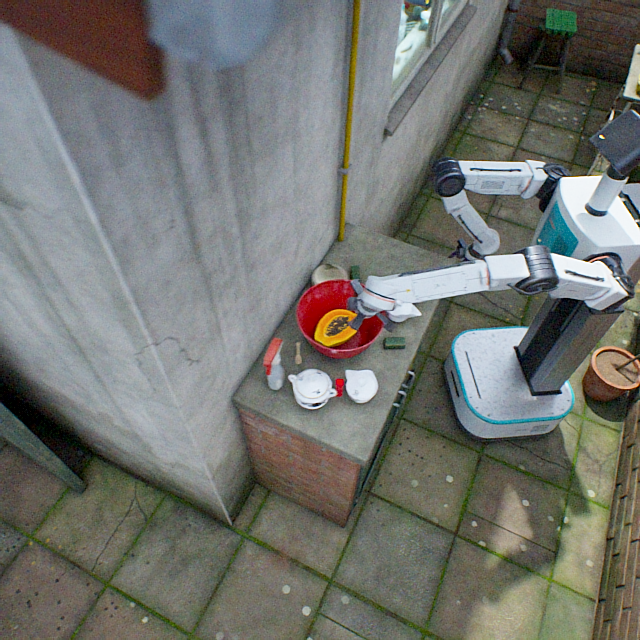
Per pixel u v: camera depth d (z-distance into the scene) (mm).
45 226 907
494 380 2388
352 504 2147
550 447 2475
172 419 1440
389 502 2312
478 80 4156
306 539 2214
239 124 1098
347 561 2165
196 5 291
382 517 2272
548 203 1790
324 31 1304
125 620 2027
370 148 2063
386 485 2356
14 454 2413
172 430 1525
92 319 1142
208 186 1076
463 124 4019
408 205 3327
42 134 704
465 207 1855
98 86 722
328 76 1429
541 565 2168
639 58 3395
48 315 1257
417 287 1301
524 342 2403
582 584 2128
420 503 2311
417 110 2573
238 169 1164
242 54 301
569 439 2501
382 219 2762
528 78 4433
